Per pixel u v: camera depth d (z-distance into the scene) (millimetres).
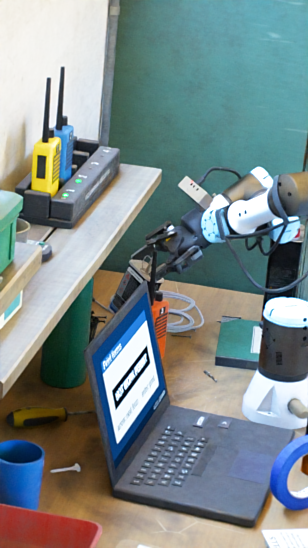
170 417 2609
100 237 2450
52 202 2459
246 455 2502
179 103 3172
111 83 3120
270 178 2885
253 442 2548
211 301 3180
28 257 1681
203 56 3128
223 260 3267
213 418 2620
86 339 2705
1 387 1920
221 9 3088
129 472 2412
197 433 2561
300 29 3068
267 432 2588
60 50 2744
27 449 2325
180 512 2346
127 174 2782
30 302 2166
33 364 2807
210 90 3149
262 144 3164
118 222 2526
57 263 2322
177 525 2309
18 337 2047
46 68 2666
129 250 3304
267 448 2532
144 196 2692
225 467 2457
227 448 2520
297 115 3128
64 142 2527
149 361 2567
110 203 2616
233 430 2584
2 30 2368
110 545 2238
